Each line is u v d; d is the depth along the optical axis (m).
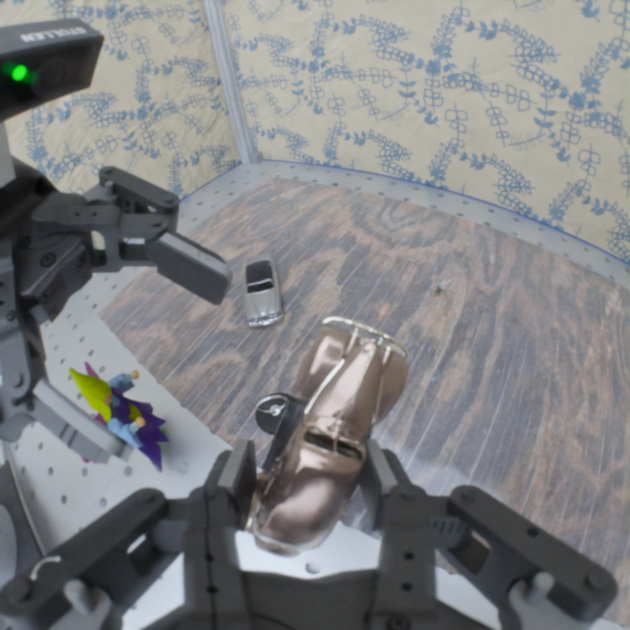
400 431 0.246
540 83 0.262
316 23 0.368
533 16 0.191
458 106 0.375
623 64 0.156
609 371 0.232
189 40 0.415
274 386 0.291
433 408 0.255
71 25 0.053
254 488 0.110
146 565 0.056
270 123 0.613
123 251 0.124
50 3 0.165
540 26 0.196
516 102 0.309
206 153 0.621
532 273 0.348
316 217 0.483
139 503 0.064
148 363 0.327
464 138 0.413
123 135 0.428
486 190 0.457
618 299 0.293
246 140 0.676
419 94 0.397
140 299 0.408
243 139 0.660
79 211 0.097
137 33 0.321
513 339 0.287
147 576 0.052
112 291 0.437
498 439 0.223
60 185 0.364
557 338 0.277
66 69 0.061
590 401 0.219
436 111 0.405
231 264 0.428
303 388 0.114
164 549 0.063
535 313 0.304
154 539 0.062
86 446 0.067
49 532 0.179
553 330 0.284
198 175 0.632
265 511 0.095
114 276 0.466
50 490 0.214
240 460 0.098
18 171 0.076
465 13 0.243
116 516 0.055
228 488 0.082
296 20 0.376
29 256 0.082
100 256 0.122
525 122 0.324
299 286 0.379
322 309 0.350
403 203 0.487
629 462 0.162
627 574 0.096
